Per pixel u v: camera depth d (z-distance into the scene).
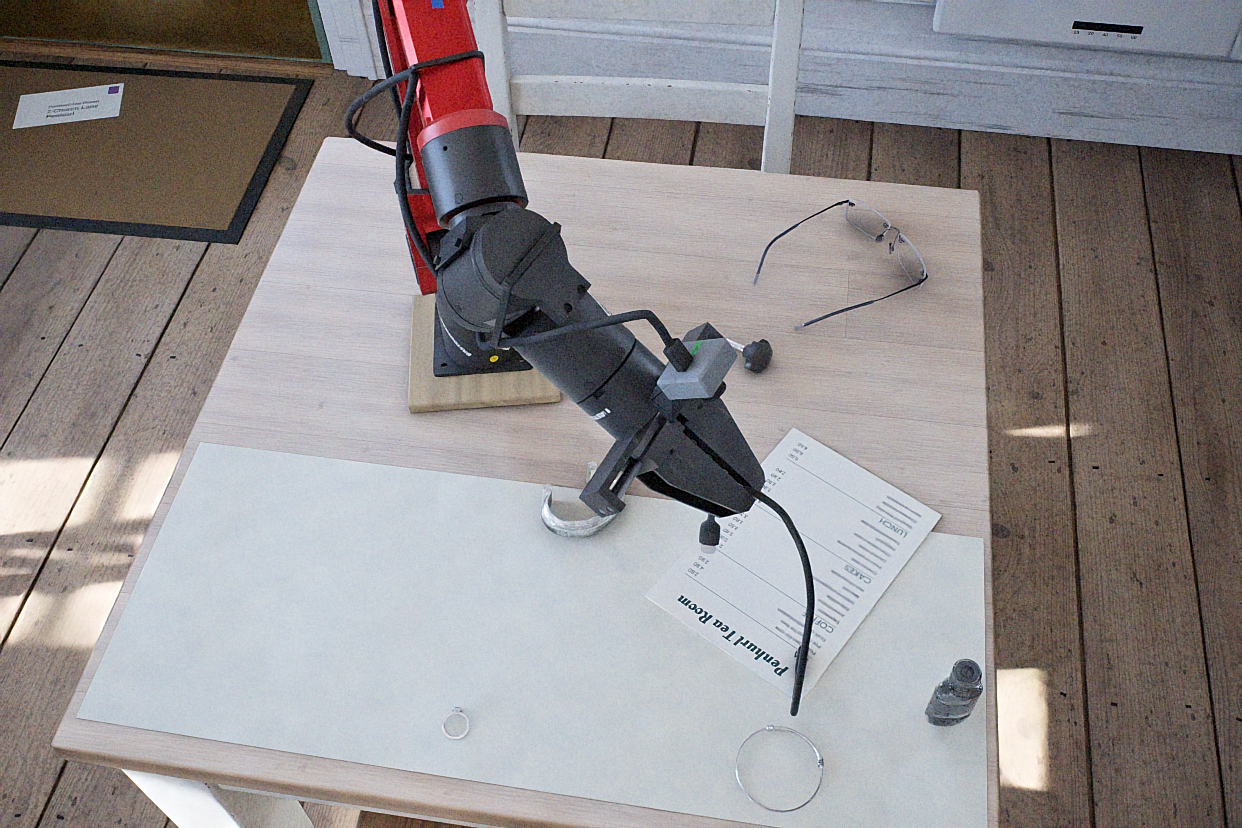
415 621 0.948
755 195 1.230
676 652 0.926
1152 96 2.274
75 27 2.614
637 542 0.986
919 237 1.188
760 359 1.073
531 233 0.718
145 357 2.112
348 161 1.279
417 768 0.876
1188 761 1.625
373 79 2.556
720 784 0.863
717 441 0.784
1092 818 1.591
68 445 2.000
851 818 0.846
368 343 1.125
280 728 0.898
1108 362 2.044
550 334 0.714
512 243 0.710
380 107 2.506
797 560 0.969
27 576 1.851
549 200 1.234
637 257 1.182
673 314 1.136
